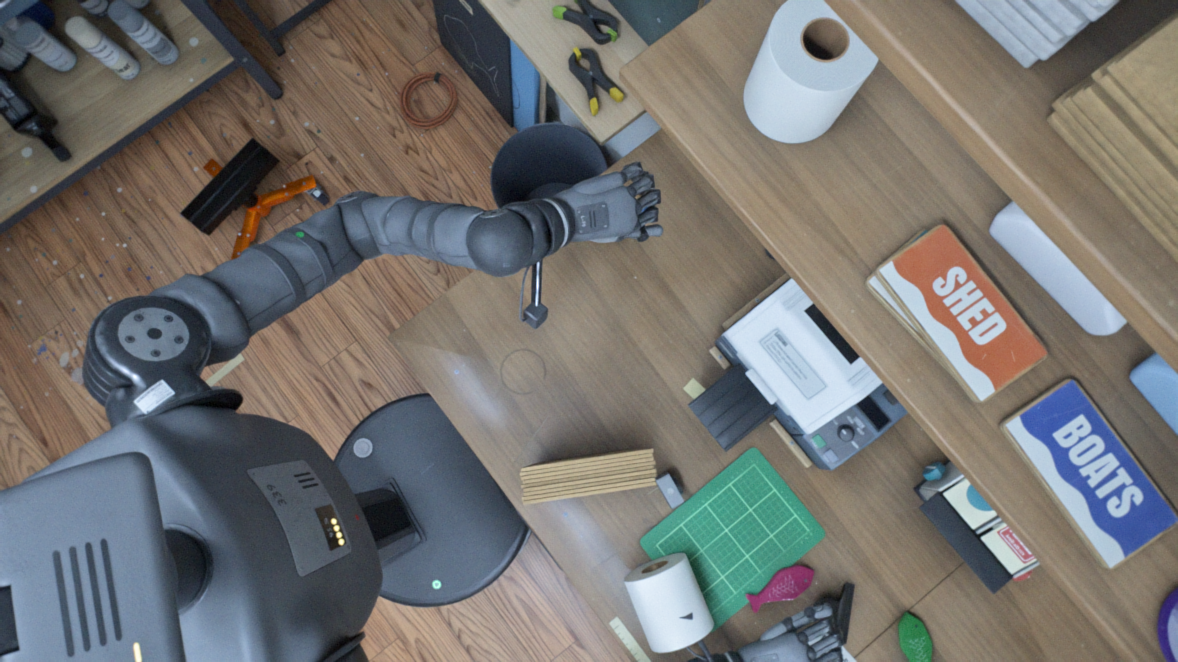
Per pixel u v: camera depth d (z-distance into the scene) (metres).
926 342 0.653
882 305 0.669
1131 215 0.351
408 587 1.669
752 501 1.066
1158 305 0.343
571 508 1.072
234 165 1.875
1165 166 0.321
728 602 1.043
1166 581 0.624
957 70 0.365
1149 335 0.354
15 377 2.036
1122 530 0.623
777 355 0.983
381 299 2.055
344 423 1.997
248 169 1.873
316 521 0.738
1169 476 0.639
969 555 0.984
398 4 2.211
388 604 1.914
